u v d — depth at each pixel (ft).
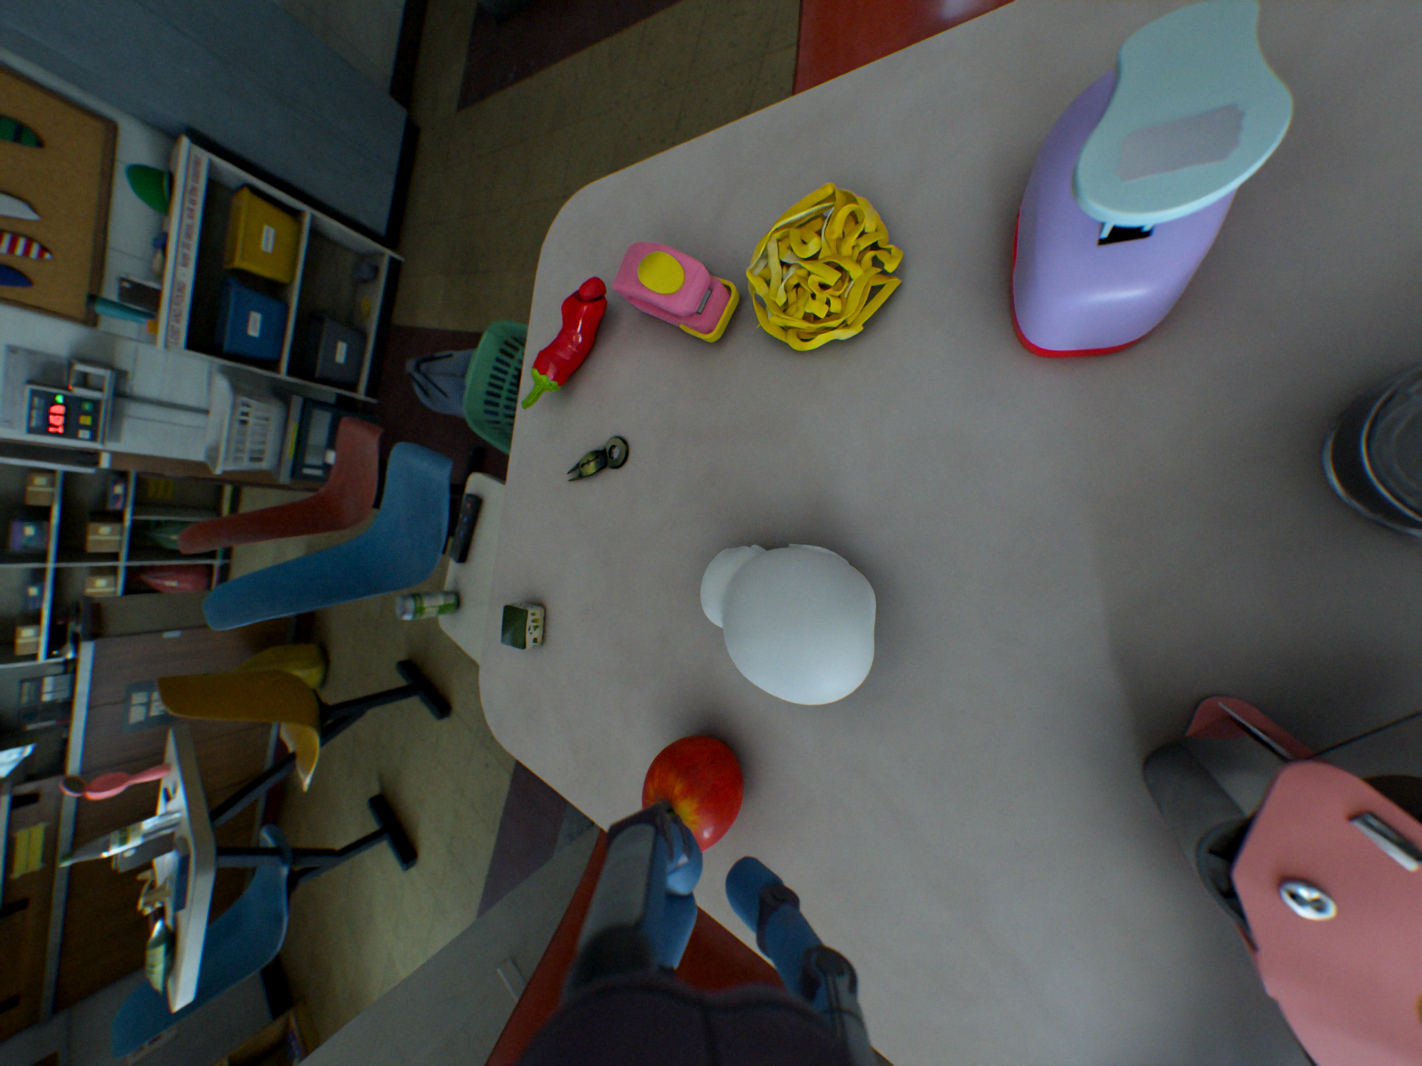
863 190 0.827
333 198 7.031
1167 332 0.584
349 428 4.825
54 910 7.507
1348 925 0.362
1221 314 0.557
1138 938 0.567
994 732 0.665
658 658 1.042
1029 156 0.682
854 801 0.774
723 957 1.832
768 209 0.941
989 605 0.678
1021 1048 0.627
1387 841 0.349
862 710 0.775
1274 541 0.522
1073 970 0.600
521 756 1.319
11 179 5.329
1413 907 0.343
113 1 5.025
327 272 7.964
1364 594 0.484
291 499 11.075
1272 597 0.520
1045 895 0.621
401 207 7.971
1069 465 0.633
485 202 6.381
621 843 0.377
